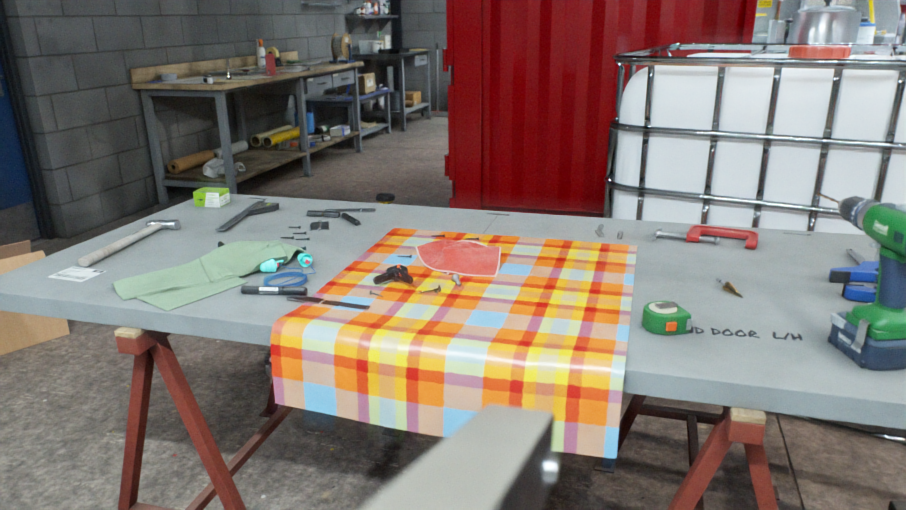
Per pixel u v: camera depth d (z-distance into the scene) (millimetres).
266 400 2481
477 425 452
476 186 4042
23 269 1558
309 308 1323
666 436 2234
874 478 2019
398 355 1178
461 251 1524
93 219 4544
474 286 1418
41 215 4295
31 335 2913
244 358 2790
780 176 2131
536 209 3986
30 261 2907
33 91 4042
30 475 2091
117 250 1659
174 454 2181
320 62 6363
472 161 3997
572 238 1714
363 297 1371
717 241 1637
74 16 4260
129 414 1490
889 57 2467
